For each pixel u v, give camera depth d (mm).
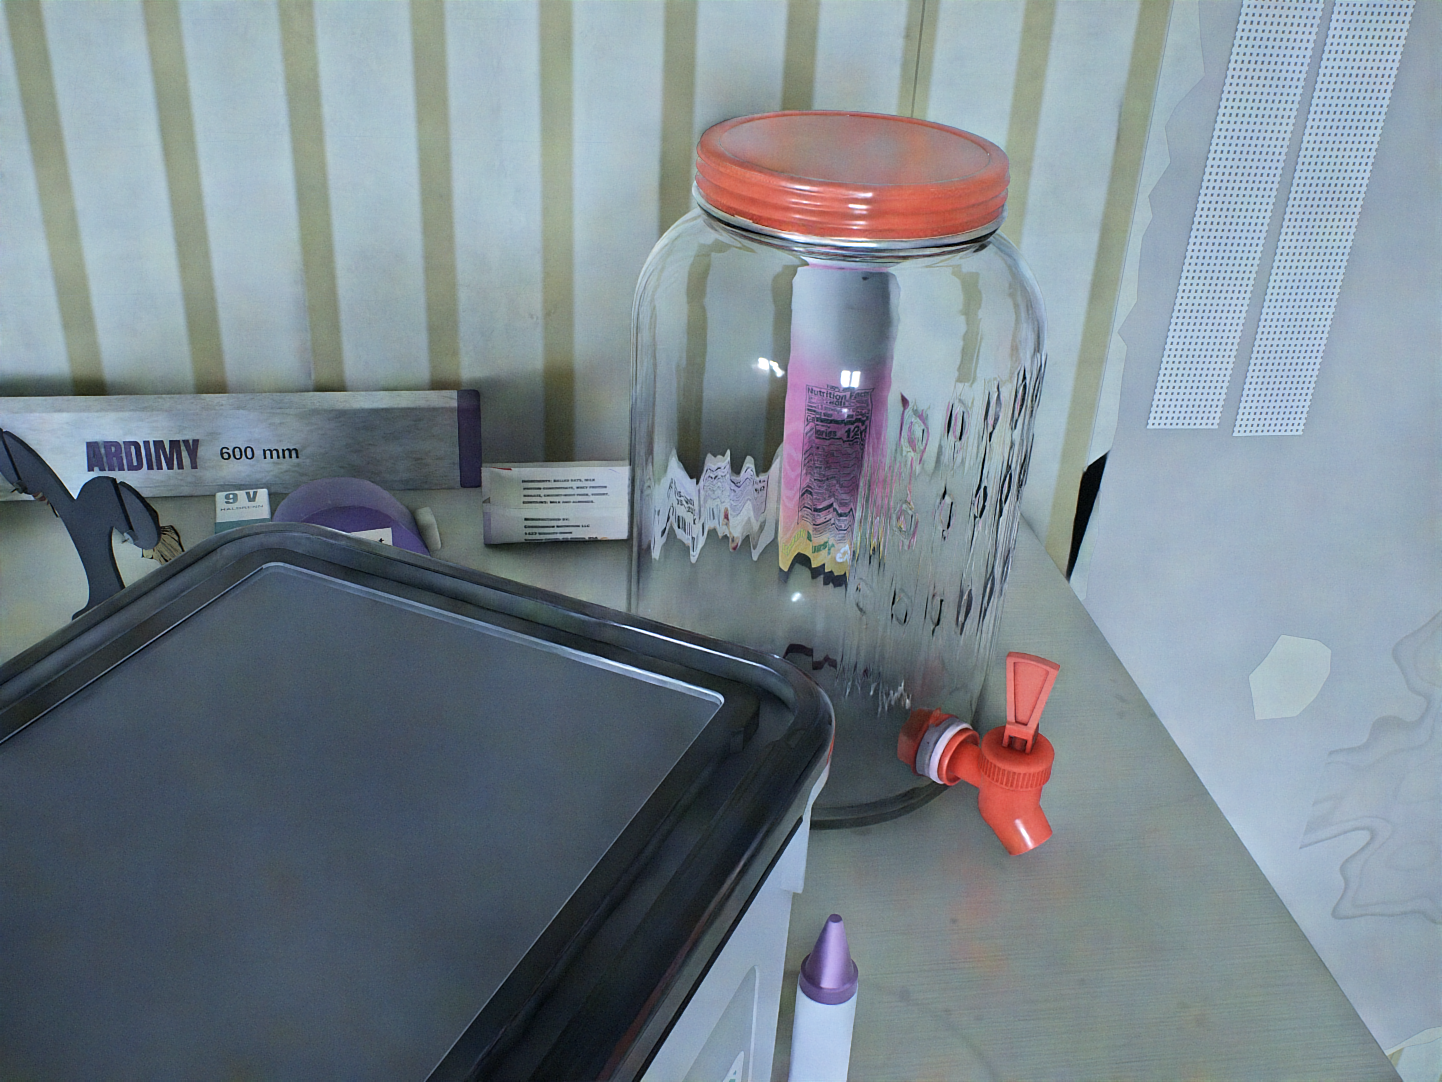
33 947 266
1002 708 653
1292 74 833
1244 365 922
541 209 810
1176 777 615
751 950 340
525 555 750
